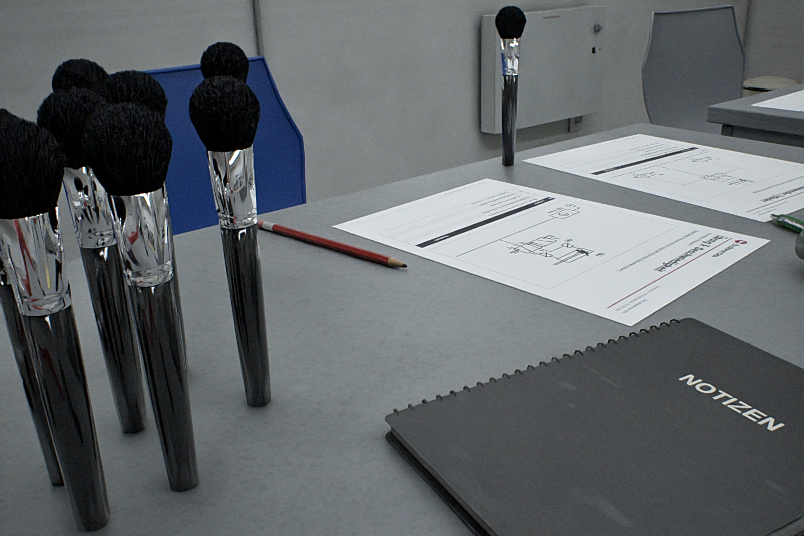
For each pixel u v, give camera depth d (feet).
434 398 1.343
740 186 2.491
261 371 1.308
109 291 1.167
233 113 1.121
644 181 2.580
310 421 1.287
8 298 1.023
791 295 1.699
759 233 2.077
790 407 1.214
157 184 0.958
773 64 12.764
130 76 1.240
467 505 1.022
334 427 1.268
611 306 1.669
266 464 1.180
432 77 8.939
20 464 1.199
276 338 1.578
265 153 4.448
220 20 7.152
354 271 1.909
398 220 2.269
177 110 4.100
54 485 1.147
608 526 0.973
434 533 1.026
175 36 6.928
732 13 7.228
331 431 1.258
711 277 1.805
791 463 1.082
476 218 2.264
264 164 4.456
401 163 8.991
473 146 9.657
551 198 2.430
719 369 1.331
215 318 1.677
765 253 1.939
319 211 2.382
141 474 1.166
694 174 2.643
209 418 1.305
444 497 1.086
